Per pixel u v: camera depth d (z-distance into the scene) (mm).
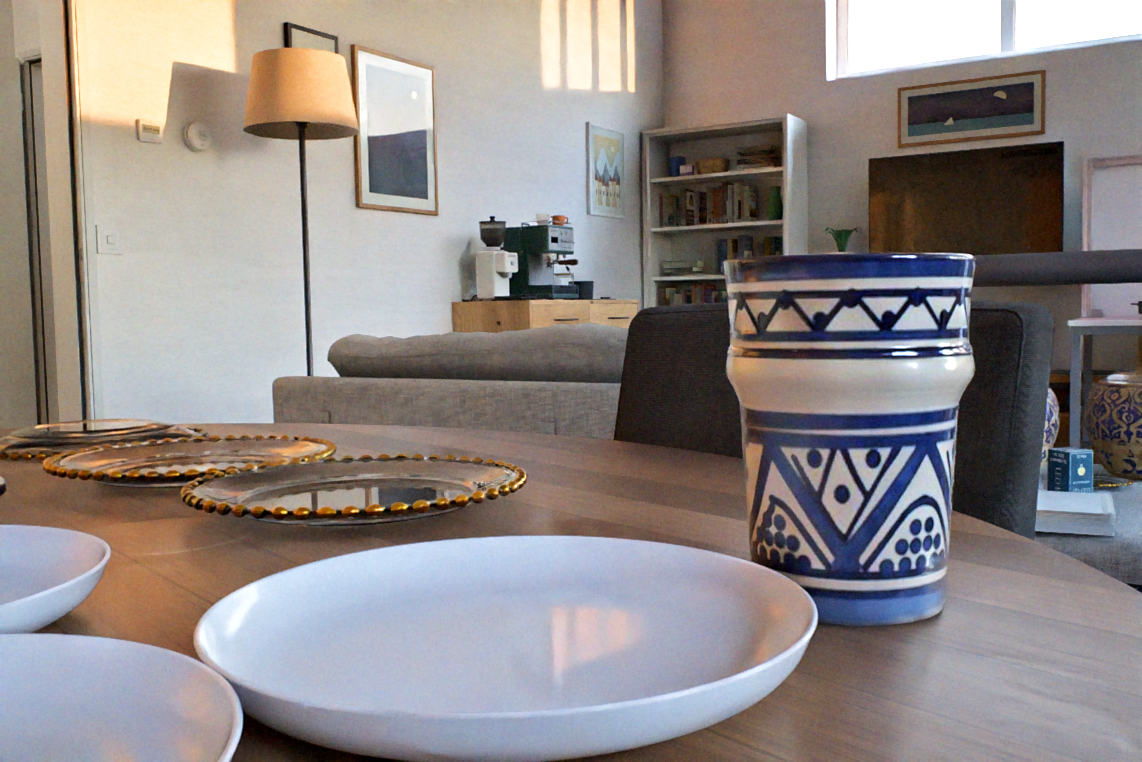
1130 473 2476
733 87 6242
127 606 351
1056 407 2491
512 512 502
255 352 3784
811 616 262
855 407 305
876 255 297
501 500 535
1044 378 652
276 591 310
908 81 5712
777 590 299
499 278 4723
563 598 327
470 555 355
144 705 236
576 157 5631
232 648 272
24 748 220
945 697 257
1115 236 4690
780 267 308
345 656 276
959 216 5430
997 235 5339
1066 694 257
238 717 203
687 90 6399
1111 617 318
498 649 279
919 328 302
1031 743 229
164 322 3457
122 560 418
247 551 430
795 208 5864
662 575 338
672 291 6362
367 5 4246
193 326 3554
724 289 6160
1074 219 5327
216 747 204
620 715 207
